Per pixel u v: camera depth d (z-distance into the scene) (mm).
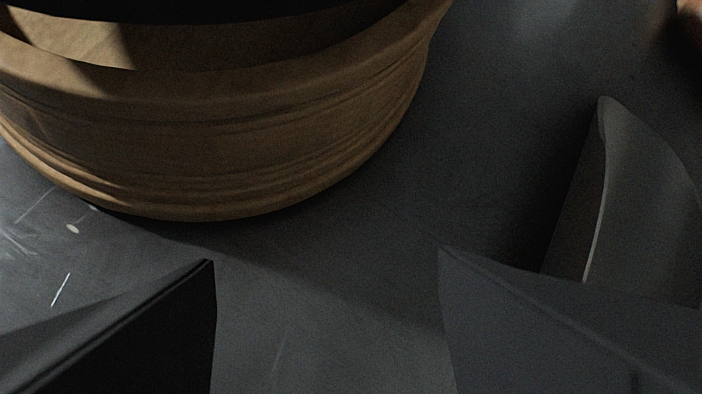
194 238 187
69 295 172
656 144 235
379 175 209
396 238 201
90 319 68
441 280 112
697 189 236
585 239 167
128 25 140
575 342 55
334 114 152
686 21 257
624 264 209
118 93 117
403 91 191
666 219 212
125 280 177
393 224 202
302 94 130
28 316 167
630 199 223
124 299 78
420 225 204
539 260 208
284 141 152
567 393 57
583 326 56
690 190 213
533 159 225
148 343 74
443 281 110
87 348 58
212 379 171
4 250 173
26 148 168
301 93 129
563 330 58
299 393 174
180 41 141
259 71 126
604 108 227
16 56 116
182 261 183
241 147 147
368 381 179
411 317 190
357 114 162
